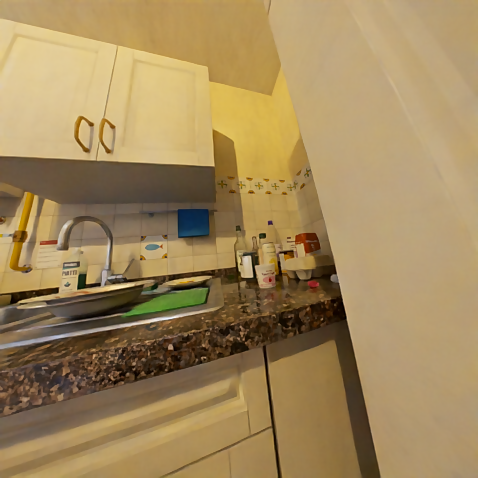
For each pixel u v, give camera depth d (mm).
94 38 795
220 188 870
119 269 635
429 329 60
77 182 504
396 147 67
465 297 50
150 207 736
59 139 411
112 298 251
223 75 1054
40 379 106
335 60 95
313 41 113
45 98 424
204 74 631
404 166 65
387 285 76
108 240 549
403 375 70
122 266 641
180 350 136
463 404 51
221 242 792
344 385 208
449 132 53
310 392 193
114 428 136
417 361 65
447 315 55
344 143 95
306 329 174
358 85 82
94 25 751
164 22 776
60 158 395
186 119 544
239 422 164
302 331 172
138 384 149
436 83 56
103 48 524
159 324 170
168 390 160
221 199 854
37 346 138
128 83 515
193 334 142
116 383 117
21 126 388
